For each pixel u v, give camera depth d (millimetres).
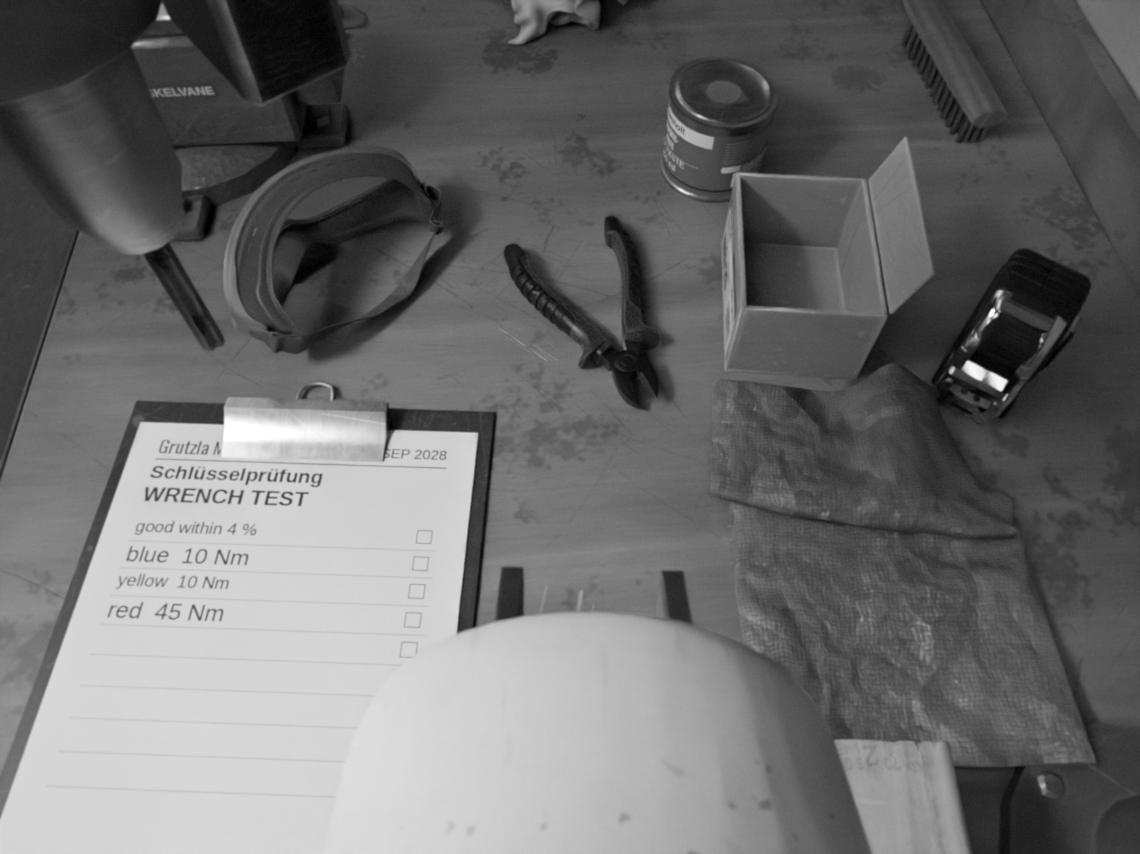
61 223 1813
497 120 674
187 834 402
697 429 525
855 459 495
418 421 524
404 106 682
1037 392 541
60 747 423
